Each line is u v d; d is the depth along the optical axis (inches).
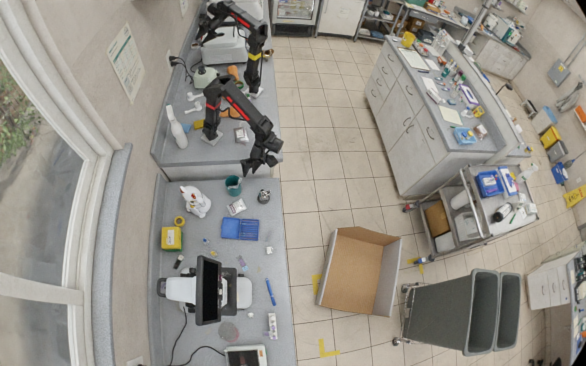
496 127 55.59
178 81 54.32
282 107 100.25
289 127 95.70
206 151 46.44
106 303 21.37
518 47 128.51
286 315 38.43
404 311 62.66
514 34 106.14
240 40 55.50
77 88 19.42
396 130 80.89
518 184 53.30
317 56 120.30
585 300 36.64
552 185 101.59
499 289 38.15
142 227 36.36
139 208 35.86
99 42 21.38
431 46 79.10
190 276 35.73
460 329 36.81
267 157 39.61
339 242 76.18
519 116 129.16
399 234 79.02
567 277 44.59
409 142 73.45
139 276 32.71
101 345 18.77
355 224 79.58
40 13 10.22
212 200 46.97
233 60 57.41
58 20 13.02
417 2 105.68
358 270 72.34
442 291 49.31
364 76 116.39
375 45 134.31
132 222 32.94
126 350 23.27
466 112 58.94
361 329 63.73
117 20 24.19
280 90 105.00
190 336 34.87
